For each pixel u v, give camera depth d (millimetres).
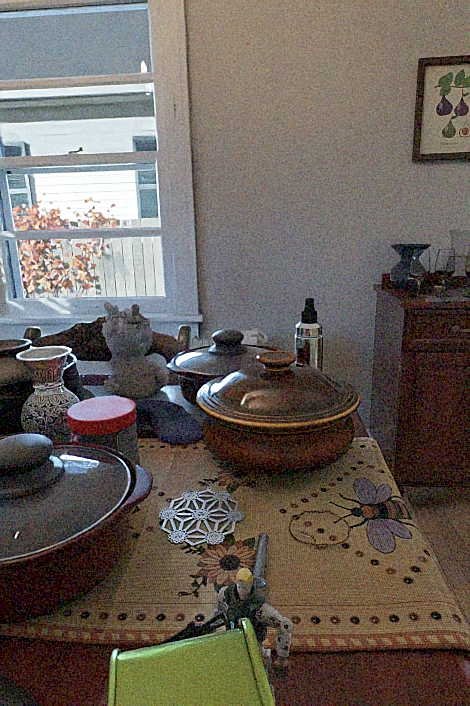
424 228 1902
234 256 1990
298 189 1898
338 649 332
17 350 672
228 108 1837
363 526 466
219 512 495
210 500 511
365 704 296
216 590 390
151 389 825
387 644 334
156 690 183
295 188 1898
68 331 1051
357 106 1801
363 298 1996
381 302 1865
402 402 1610
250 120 1843
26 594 338
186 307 2048
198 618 361
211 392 587
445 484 1690
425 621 349
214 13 1754
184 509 497
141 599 382
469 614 1294
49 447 397
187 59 1802
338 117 1816
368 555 425
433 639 334
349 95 1793
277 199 1915
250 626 206
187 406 789
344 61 1764
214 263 2004
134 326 805
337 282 1986
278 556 428
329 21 1733
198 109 1846
